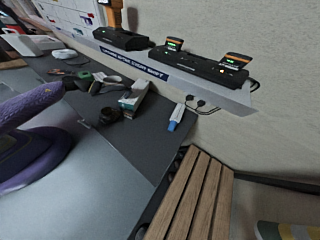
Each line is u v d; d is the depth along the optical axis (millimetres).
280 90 280
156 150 372
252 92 325
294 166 410
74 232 603
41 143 737
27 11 1345
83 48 903
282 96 286
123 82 695
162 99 612
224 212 520
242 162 602
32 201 671
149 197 767
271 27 219
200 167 668
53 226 609
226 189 596
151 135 416
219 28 271
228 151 614
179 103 555
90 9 498
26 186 719
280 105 303
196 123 622
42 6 805
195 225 472
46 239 573
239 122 429
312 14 183
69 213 655
